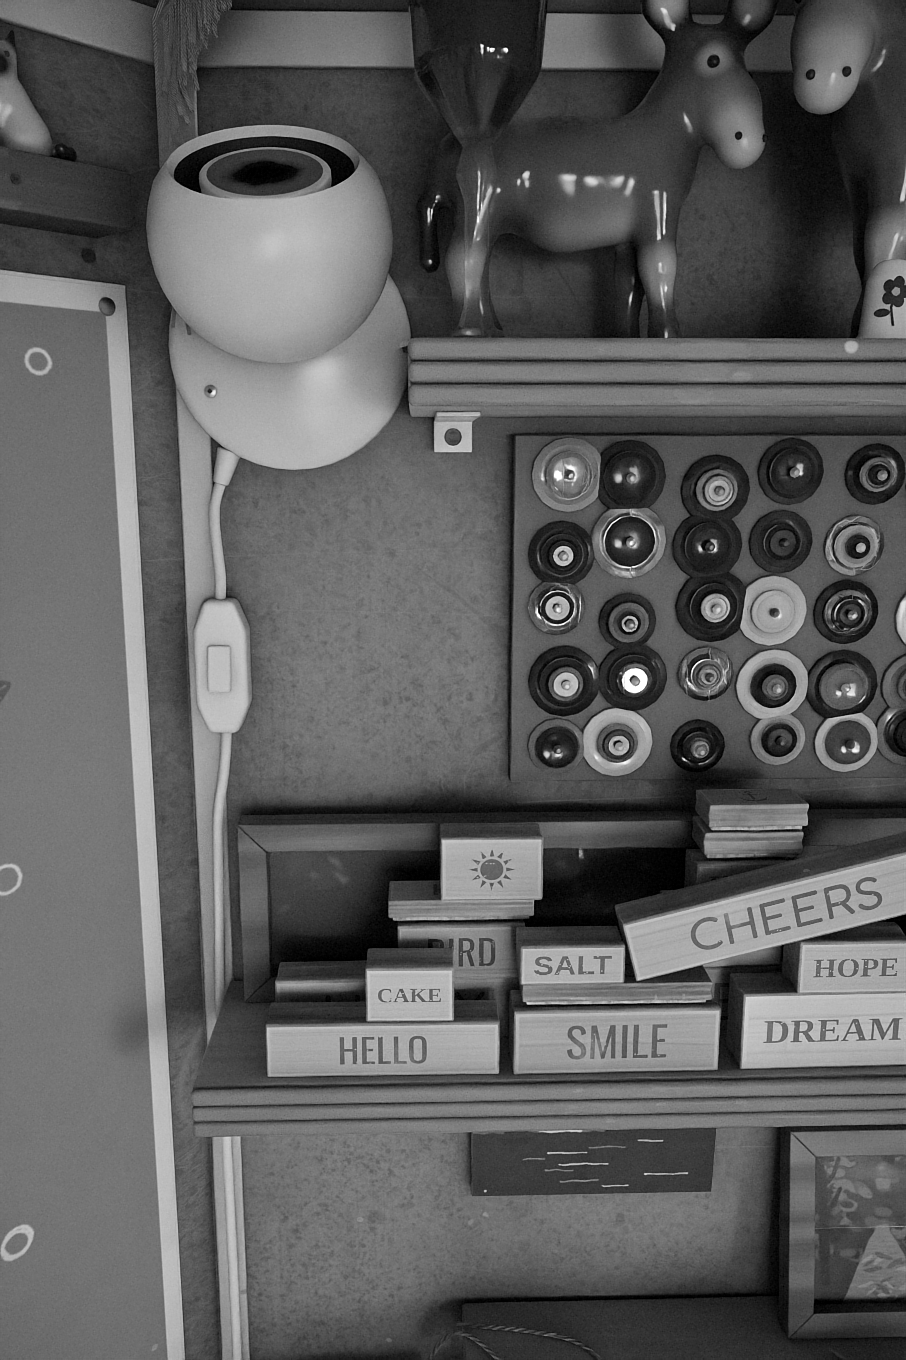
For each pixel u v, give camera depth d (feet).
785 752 1.746
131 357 1.598
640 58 1.571
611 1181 1.906
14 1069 1.597
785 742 1.732
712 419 1.687
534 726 1.742
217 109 1.581
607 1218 1.953
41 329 1.481
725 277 1.646
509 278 1.638
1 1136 1.596
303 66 1.564
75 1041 1.665
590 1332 1.897
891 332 1.202
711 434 1.658
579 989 1.532
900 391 1.187
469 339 1.166
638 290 1.480
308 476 1.686
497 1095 1.519
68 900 1.624
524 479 1.648
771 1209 1.959
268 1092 1.511
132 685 1.655
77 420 1.536
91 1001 1.676
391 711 1.762
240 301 1.308
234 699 1.689
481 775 1.787
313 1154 1.912
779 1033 1.550
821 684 1.723
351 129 1.592
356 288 1.350
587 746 1.743
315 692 1.752
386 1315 1.979
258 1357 1.989
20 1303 1.655
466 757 1.780
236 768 1.773
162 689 1.711
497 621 1.738
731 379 1.181
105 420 1.566
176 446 1.672
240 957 1.837
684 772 1.768
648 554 1.664
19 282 1.451
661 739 1.753
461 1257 1.960
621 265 1.474
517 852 1.586
